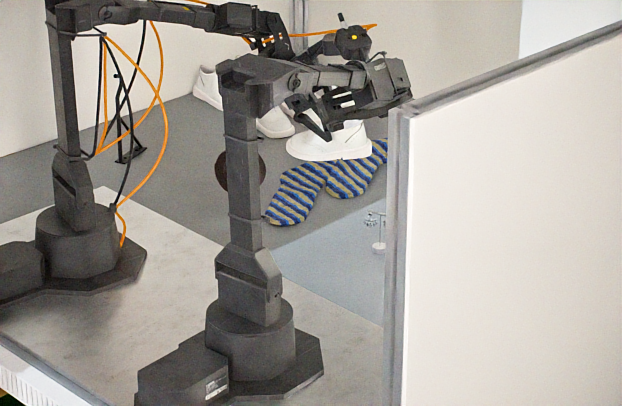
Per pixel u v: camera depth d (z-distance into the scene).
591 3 2.760
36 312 2.370
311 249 2.576
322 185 2.784
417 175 1.558
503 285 1.732
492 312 1.734
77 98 2.981
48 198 2.744
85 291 2.410
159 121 3.051
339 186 2.766
